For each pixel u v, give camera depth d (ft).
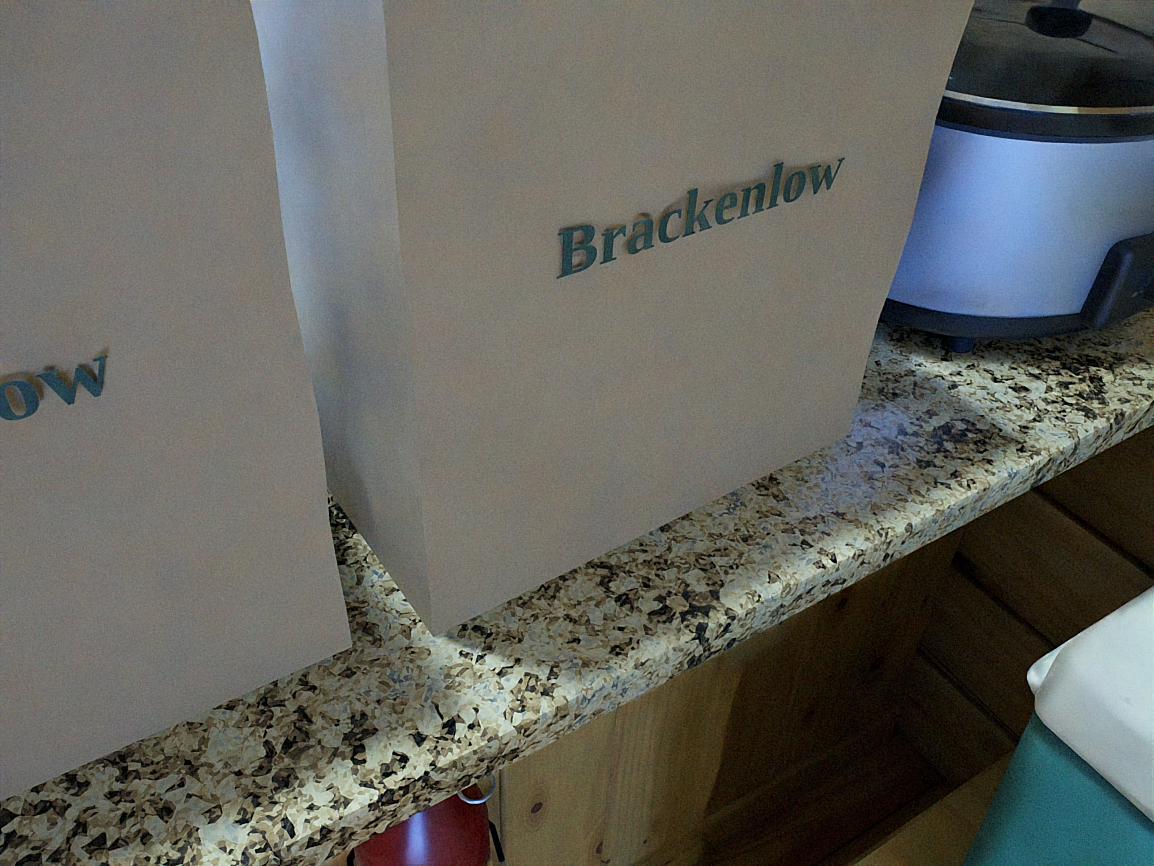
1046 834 2.042
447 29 1.086
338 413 1.704
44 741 1.419
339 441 1.761
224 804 1.443
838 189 1.623
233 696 1.574
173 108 1.019
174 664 1.465
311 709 1.567
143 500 1.278
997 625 4.176
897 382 2.255
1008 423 2.156
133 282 1.105
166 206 1.076
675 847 4.266
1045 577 3.834
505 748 1.567
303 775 1.481
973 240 2.115
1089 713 1.836
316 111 1.311
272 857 1.399
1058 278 2.170
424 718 1.561
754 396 1.825
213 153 1.066
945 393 2.229
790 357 1.818
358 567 1.792
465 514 1.548
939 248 2.151
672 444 1.773
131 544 1.307
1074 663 1.845
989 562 4.064
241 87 1.040
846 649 4.117
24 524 1.213
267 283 1.191
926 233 2.143
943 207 2.092
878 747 4.955
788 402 1.898
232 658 1.522
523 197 1.271
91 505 1.243
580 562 1.806
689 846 4.322
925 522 1.941
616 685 1.643
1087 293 2.223
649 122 1.323
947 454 2.073
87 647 1.364
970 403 2.205
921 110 1.628
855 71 1.495
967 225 2.098
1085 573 3.690
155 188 1.059
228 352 1.213
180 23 0.976
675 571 1.807
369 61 1.110
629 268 1.453
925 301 2.241
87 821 1.418
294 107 1.378
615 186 1.351
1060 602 3.811
